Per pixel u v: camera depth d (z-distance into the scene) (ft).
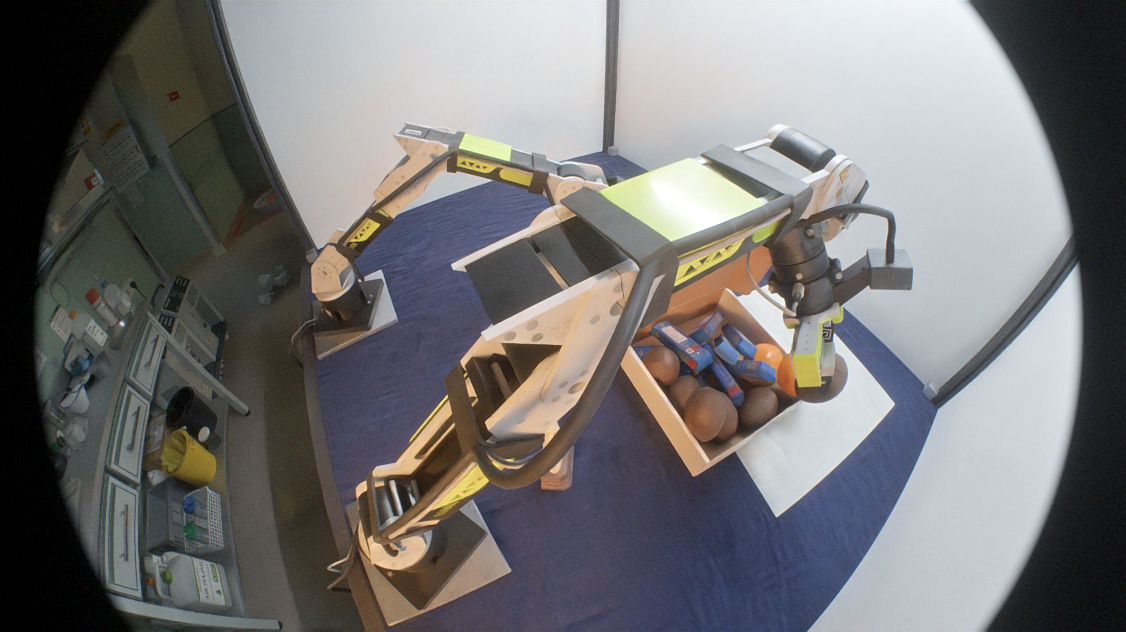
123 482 1.501
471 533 1.318
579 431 0.383
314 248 2.761
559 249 0.591
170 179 5.752
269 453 4.251
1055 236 0.585
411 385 1.907
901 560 0.829
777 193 0.594
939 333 1.510
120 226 3.368
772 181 0.584
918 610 0.518
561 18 2.549
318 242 2.835
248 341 5.770
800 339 0.896
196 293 4.768
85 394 1.512
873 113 1.388
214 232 7.657
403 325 2.205
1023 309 0.856
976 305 1.205
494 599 1.202
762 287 2.349
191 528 2.428
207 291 7.033
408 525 0.768
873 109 1.374
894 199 1.529
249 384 5.080
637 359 1.737
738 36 1.885
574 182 1.588
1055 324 0.572
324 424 1.731
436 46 2.255
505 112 3.017
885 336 1.934
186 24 4.923
